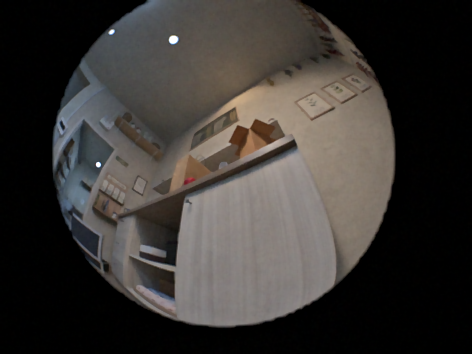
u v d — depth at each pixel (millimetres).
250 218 382
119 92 2322
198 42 1831
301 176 360
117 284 442
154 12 1161
